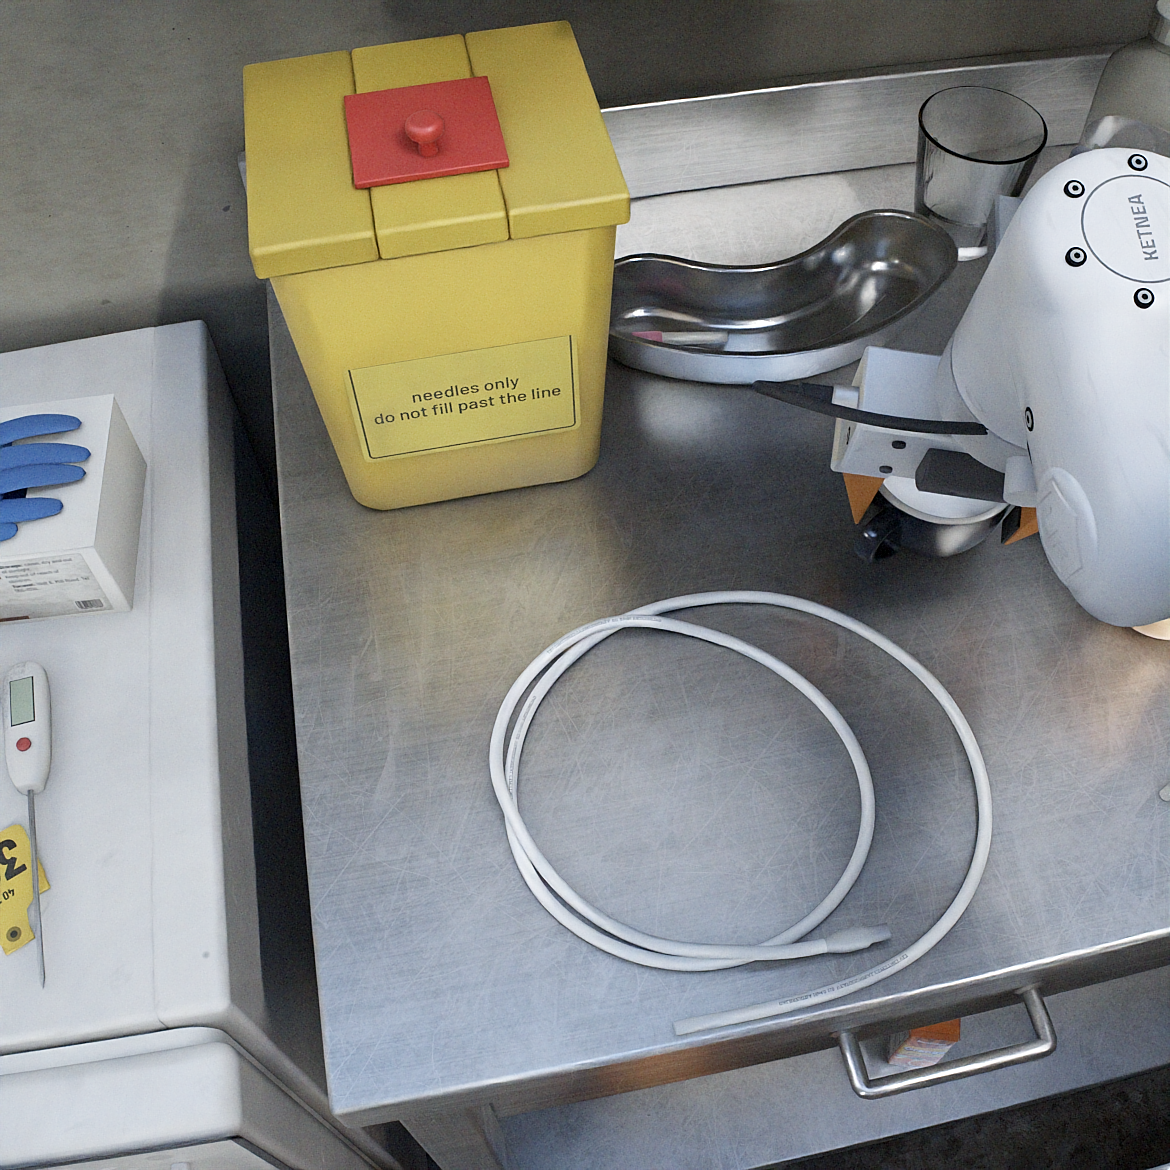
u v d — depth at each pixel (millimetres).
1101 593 373
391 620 688
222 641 772
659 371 776
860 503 642
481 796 627
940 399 497
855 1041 662
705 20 795
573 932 582
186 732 707
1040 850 602
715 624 682
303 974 832
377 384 631
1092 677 657
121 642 743
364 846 613
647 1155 1163
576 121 589
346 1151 856
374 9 745
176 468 820
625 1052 553
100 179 804
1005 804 617
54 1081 599
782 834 611
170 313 910
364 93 598
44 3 696
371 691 663
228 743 736
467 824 618
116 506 747
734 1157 1159
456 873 604
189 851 665
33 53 720
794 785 626
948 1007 688
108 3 705
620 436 760
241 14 730
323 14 741
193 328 895
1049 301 379
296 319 588
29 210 811
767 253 852
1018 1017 1226
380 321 595
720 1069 699
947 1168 1324
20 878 655
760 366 756
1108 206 376
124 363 877
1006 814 614
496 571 705
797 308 812
